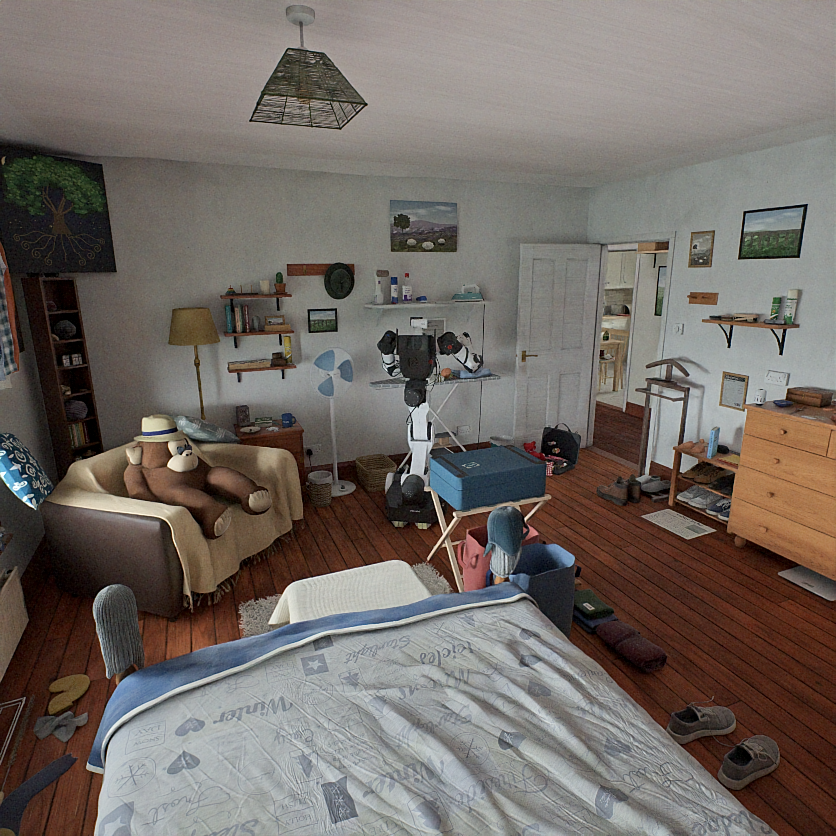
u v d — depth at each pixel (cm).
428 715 150.3
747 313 374.9
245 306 396.5
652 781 130.0
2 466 260.4
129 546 268.2
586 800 126.4
